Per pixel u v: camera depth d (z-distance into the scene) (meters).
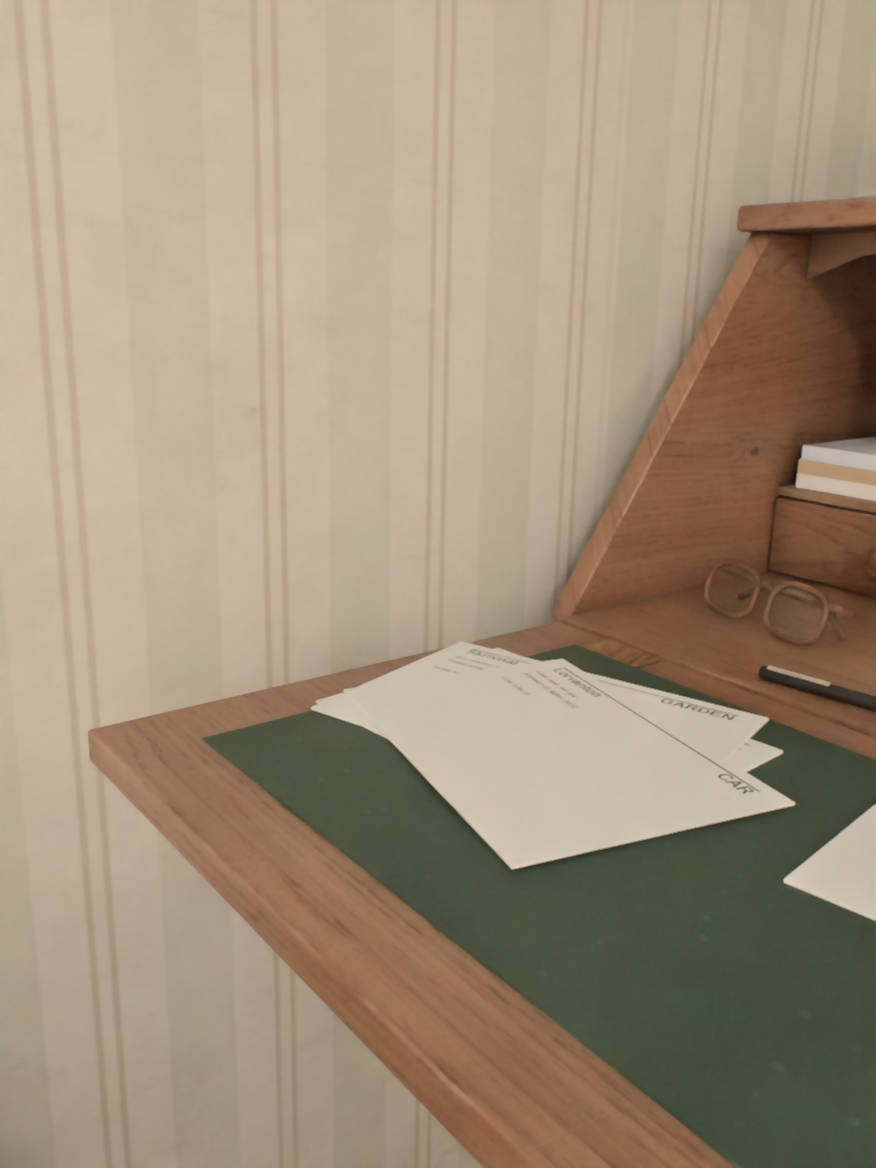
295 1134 0.816
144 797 0.497
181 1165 0.755
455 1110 0.311
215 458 0.646
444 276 0.718
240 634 0.685
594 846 0.439
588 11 0.741
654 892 0.412
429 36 0.669
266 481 0.671
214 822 0.462
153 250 0.594
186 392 0.625
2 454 0.569
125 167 0.574
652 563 0.812
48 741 0.622
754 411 0.847
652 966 0.366
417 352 0.719
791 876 0.423
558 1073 0.317
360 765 0.518
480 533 0.791
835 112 0.933
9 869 0.625
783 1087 0.311
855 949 0.378
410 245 0.696
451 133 0.696
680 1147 0.290
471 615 0.804
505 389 0.774
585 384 0.822
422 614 0.775
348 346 0.685
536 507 0.820
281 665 0.709
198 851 0.451
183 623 0.658
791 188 0.920
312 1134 0.827
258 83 0.609
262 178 0.623
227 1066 0.760
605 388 0.837
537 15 0.716
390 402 0.715
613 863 0.433
